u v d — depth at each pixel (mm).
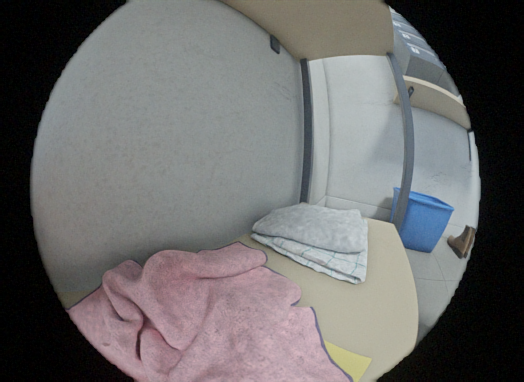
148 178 141
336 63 603
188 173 186
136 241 131
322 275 144
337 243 161
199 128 183
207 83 169
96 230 82
